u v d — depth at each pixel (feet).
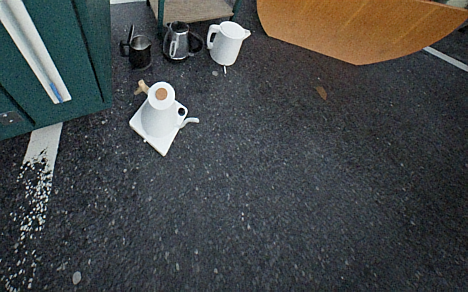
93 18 1.312
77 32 1.134
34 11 0.960
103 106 1.820
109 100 1.796
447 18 2.536
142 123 2.073
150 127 1.966
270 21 3.744
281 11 3.536
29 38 1.027
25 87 1.246
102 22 1.856
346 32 3.206
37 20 0.995
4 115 1.308
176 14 3.657
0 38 0.980
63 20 1.051
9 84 1.182
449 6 2.505
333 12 3.138
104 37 1.884
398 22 2.805
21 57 1.095
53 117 1.555
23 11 0.927
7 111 1.305
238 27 2.984
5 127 1.397
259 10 3.730
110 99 1.800
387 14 2.816
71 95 1.470
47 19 1.012
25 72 1.171
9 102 1.265
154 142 1.974
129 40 2.437
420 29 2.729
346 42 3.290
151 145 2.003
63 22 1.059
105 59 1.756
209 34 3.003
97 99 1.632
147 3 4.440
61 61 1.225
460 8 2.481
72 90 1.438
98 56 1.387
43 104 1.413
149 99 1.860
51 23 1.035
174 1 4.101
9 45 1.022
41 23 1.013
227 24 3.025
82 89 1.475
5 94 1.226
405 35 2.848
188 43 2.882
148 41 2.823
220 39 2.909
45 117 1.516
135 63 2.745
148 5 4.487
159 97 1.859
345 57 3.433
